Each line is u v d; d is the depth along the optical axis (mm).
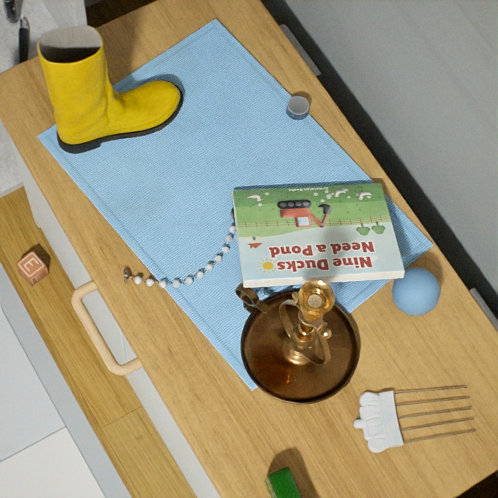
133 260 1391
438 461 1309
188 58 1513
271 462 1297
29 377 1803
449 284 1404
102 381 1816
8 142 1910
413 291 1333
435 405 1337
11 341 1826
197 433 1306
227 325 1359
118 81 1496
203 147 1458
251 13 1555
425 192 1552
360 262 1336
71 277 1754
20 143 1449
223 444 1303
